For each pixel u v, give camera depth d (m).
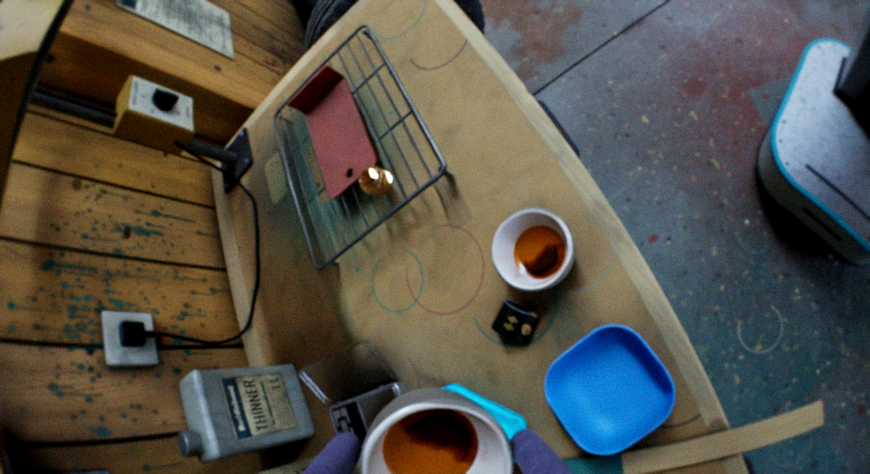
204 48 1.037
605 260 0.364
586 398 0.347
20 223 0.403
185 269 0.650
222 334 0.646
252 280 0.650
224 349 0.632
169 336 0.531
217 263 0.720
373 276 0.508
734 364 0.910
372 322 0.499
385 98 0.543
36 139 0.471
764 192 0.862
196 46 1.007
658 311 0.331
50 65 0.487
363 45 0.588
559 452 0.357
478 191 0.446
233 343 0.655
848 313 0.730
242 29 1.295
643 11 1.161
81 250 0.489
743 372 0.891
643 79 1.149
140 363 0.481
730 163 0.982
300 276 0.583
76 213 0.503
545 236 0.370
